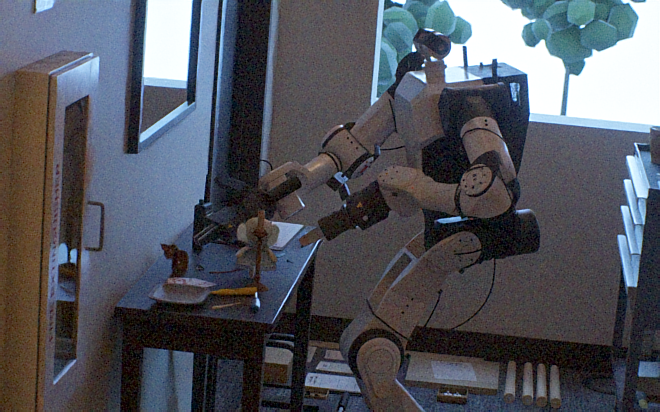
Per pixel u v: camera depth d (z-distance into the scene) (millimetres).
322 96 6299
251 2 5929
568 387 6163
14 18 2990
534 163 6251
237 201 4326
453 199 3964
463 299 6383
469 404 5899
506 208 3954
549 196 6268
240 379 5983
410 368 6172
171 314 3900
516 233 4404
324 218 4114
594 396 6081
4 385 3151
